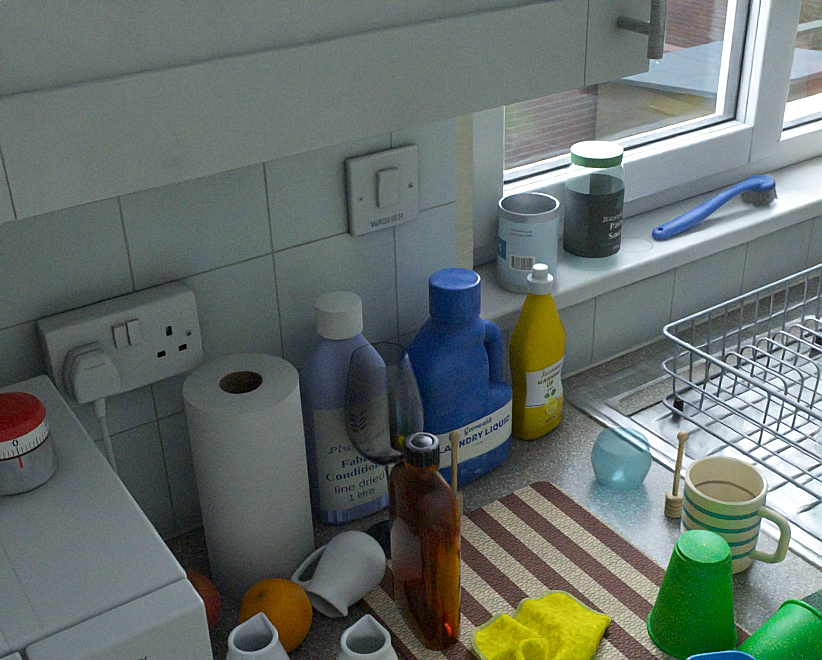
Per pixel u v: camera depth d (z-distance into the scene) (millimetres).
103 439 1001
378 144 1105
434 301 1127
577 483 1218
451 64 731
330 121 695
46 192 607
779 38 1515
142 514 764
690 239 1449
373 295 1183
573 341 1409
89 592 693
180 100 631
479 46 739
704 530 972
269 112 667
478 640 988
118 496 783
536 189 1365
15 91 583
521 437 1292
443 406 1146
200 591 989
